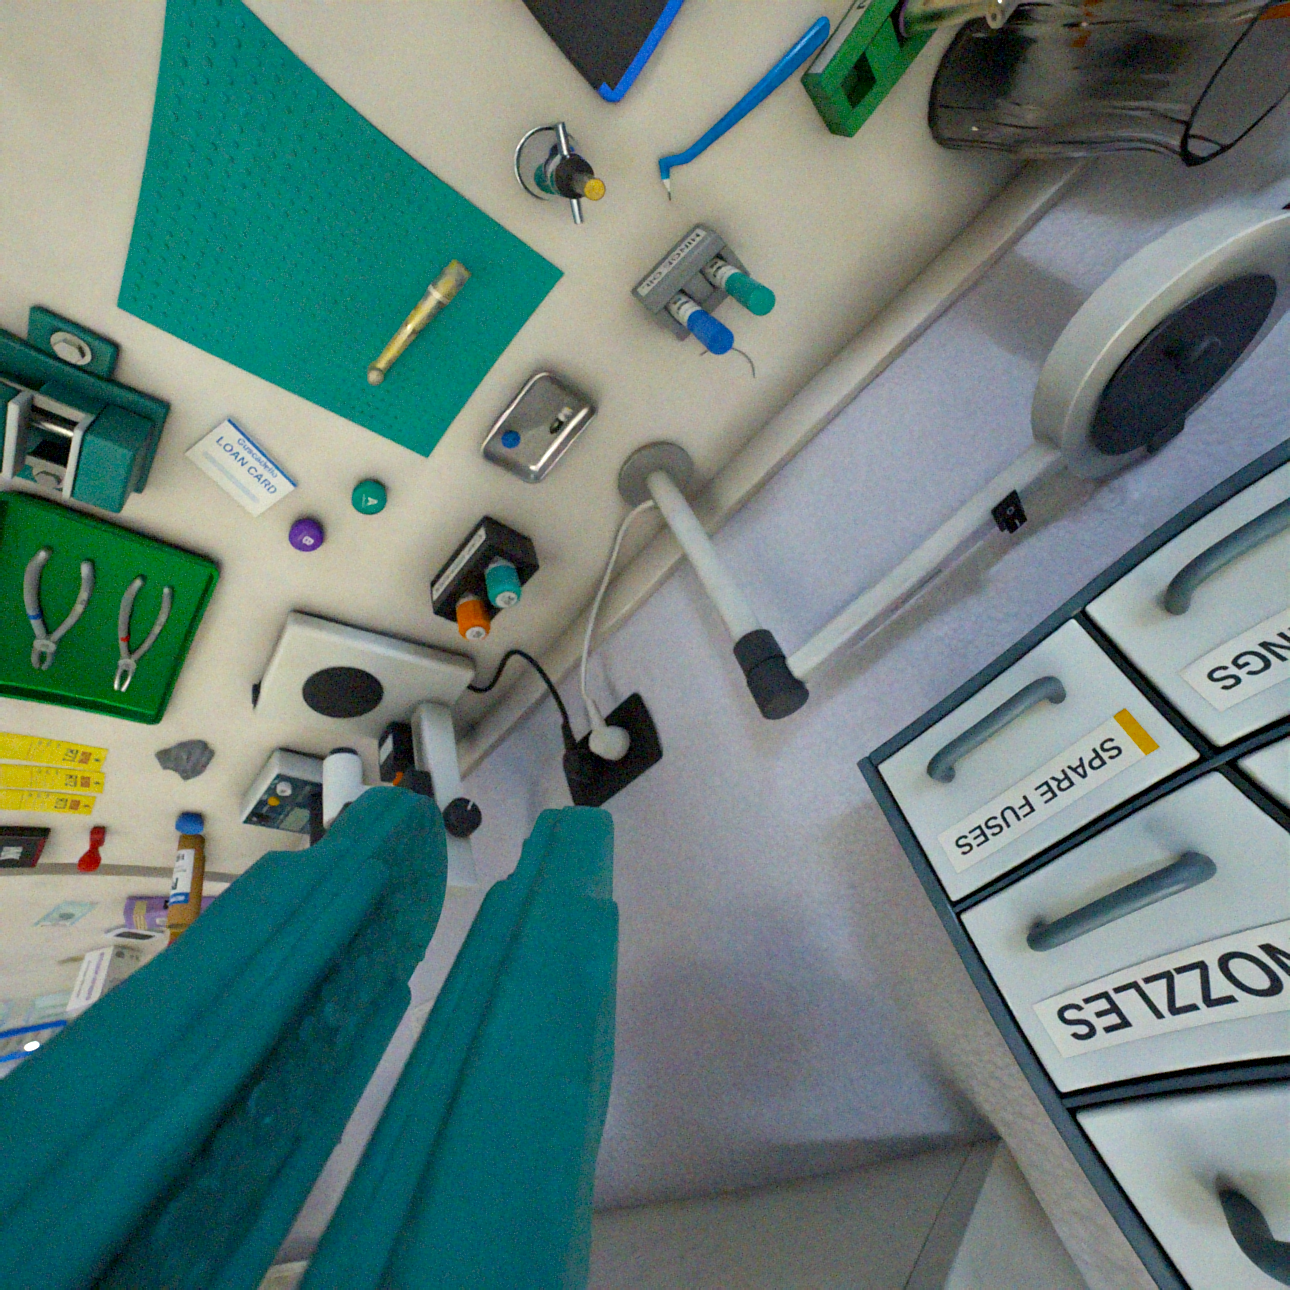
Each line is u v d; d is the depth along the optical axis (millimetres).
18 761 596
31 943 937
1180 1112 162
